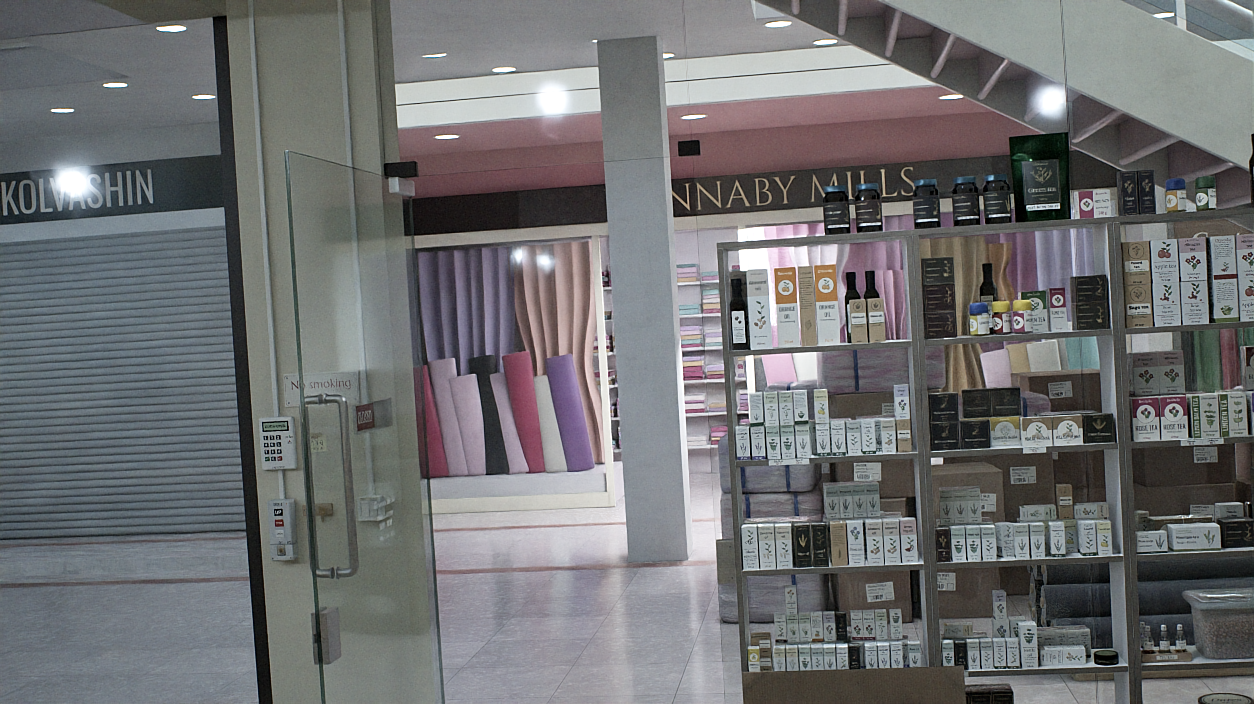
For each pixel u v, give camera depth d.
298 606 4.630
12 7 5.545
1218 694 4.160
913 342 4.073
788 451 4.140
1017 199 4.094
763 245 4.124
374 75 4.534
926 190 4.064
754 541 4.167
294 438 4.594
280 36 4.573
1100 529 4.027
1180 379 4.082
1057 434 4.042
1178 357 4.081
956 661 4.094
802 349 4.119
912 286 4.068
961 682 4.052
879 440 4.171
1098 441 4.022
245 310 4.621
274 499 4.618
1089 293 4.013
